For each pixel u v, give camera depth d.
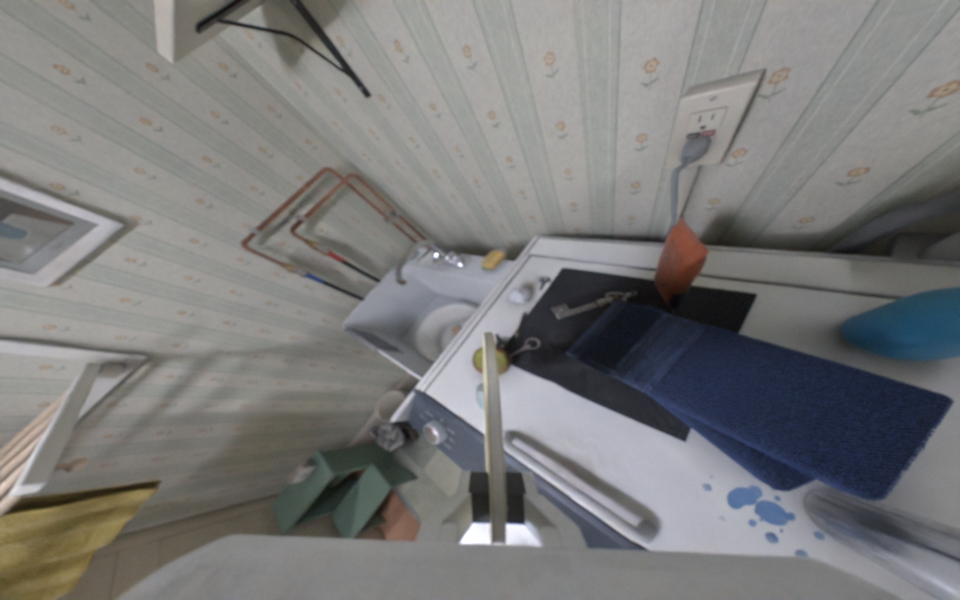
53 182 0.493
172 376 0.749
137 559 0.786
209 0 0.325
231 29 0.528
